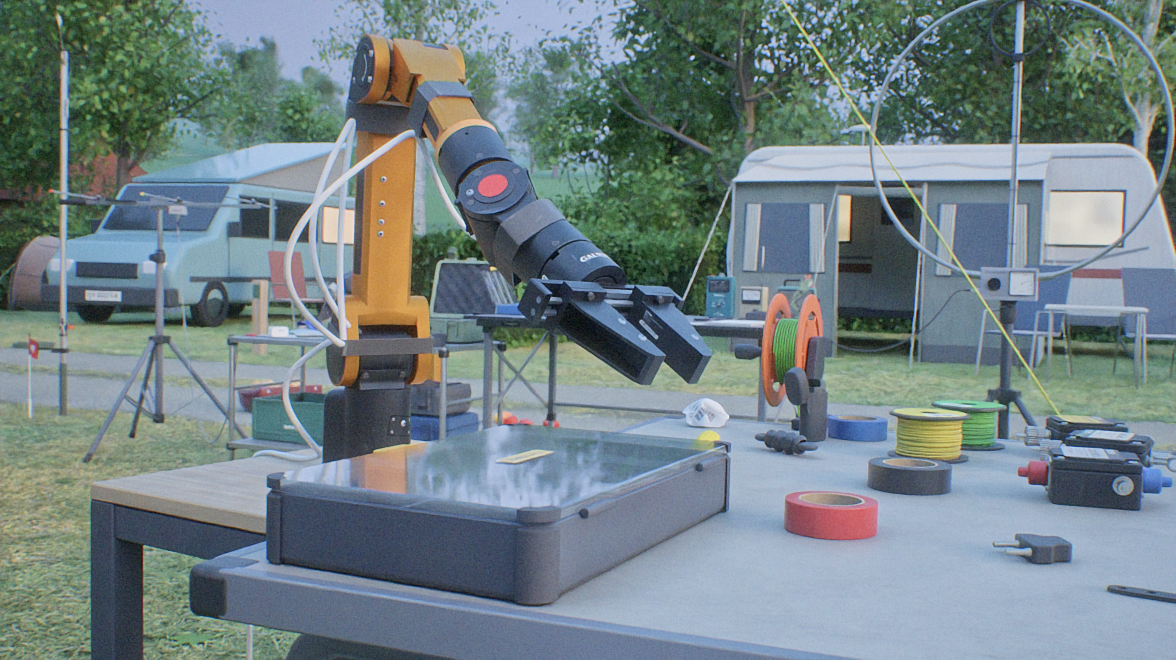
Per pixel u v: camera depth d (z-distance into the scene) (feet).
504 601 1.824
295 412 14.463
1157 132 112.270
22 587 9.920
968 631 1.723
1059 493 2.723
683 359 2.761
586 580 1.933
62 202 17.275
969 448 3.566
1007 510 2.646
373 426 3.803
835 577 2.019
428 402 13.797
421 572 1.879
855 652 1.615
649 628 1.697
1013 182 12.107
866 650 1.625
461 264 15.146
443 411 13.359
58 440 18.428
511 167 3.060
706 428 3.941
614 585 1.934
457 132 3.207
